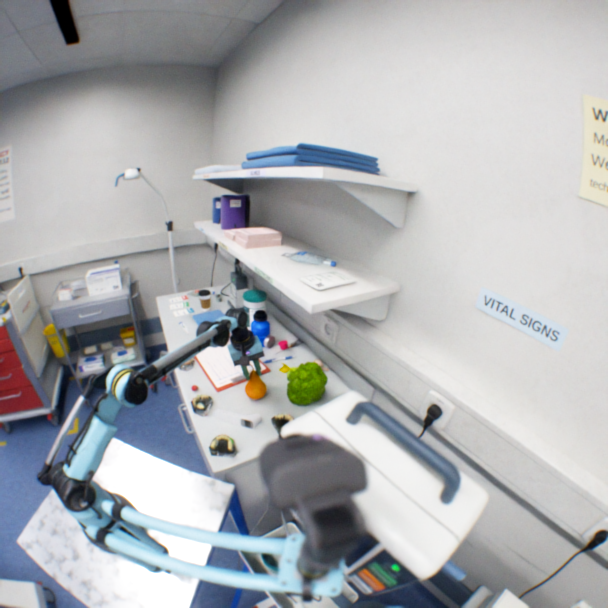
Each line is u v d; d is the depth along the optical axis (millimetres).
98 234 1700
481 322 524
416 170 584
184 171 1895
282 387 927
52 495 387
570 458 322
